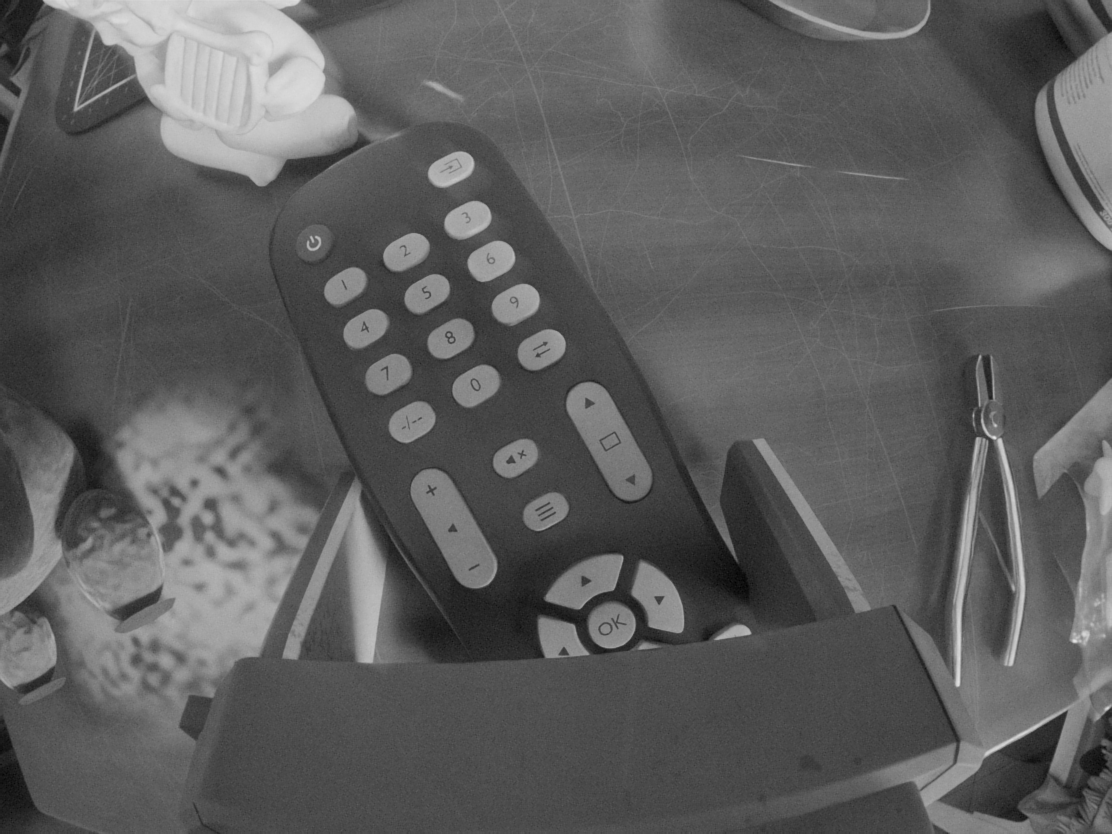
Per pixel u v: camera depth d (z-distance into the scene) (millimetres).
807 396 144
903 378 146
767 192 150
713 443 142
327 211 118
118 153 145
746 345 145
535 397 115
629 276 145
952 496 143
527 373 116
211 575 133
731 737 53
